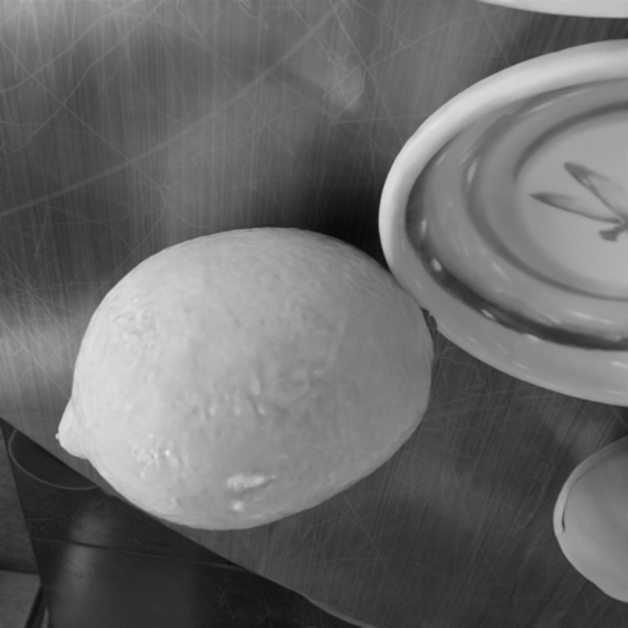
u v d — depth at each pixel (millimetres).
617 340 187
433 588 295
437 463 246
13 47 169
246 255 162
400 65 161
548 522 259
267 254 162
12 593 2422
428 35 157
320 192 184
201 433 151
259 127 175
